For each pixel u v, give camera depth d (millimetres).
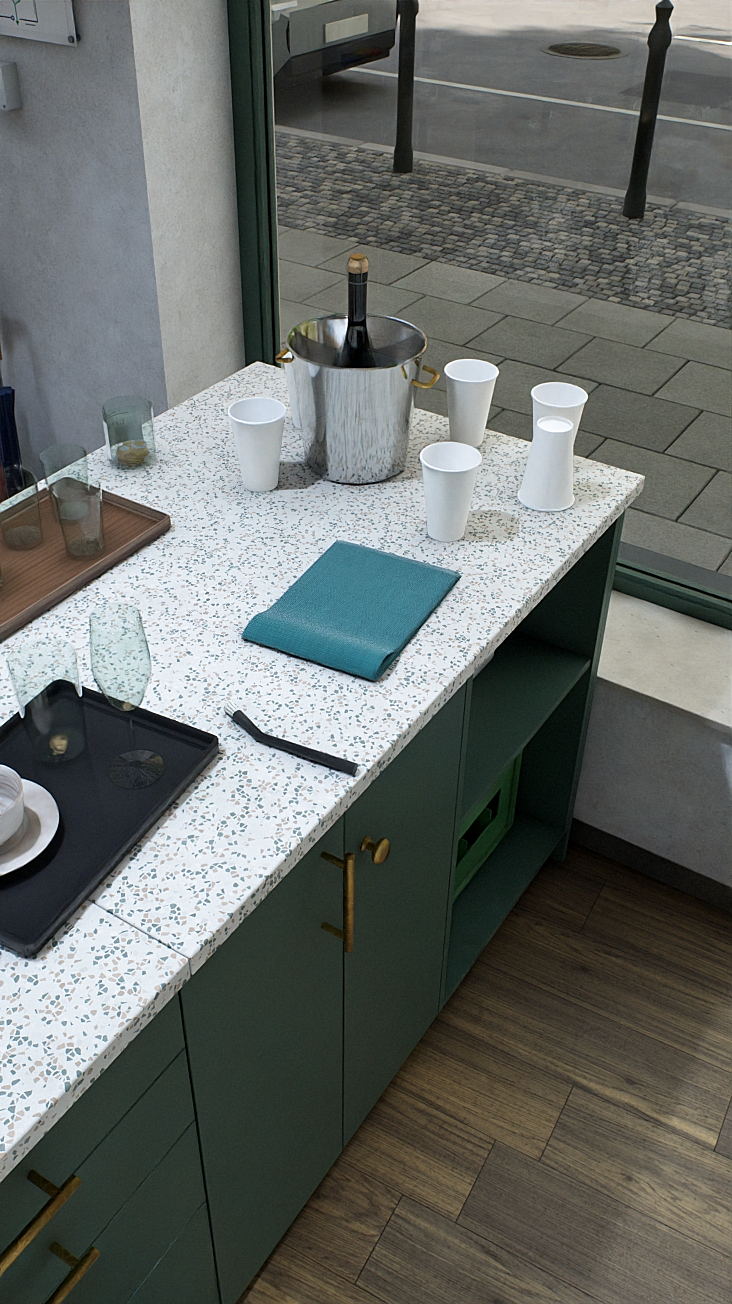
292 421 2044
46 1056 1038
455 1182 1899
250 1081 1414
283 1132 1574
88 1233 1187
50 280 2508
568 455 1775
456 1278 1778
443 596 1621
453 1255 1806
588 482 1889
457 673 1487
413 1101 2012
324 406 1780
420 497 1841
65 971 1111
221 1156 1417
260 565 1677
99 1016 1072
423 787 1578
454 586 1643
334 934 1429
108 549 1690
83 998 1087
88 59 2152
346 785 1320
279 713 1417
